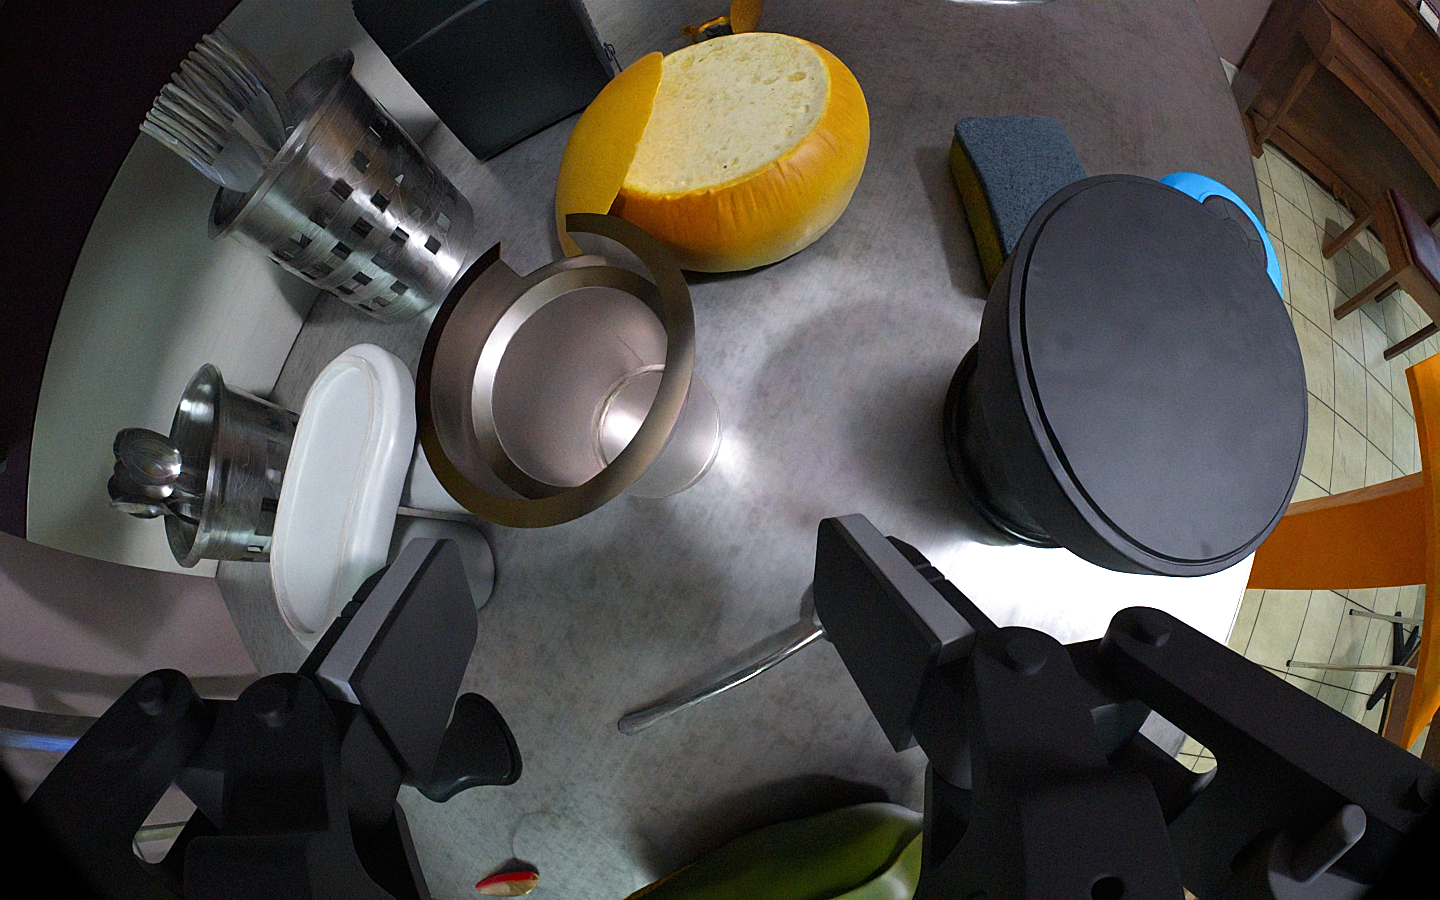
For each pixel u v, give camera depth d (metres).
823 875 0.082
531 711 0.159
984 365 0.096
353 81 0.155
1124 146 0.193
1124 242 0.081
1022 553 0.147
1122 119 0.199
